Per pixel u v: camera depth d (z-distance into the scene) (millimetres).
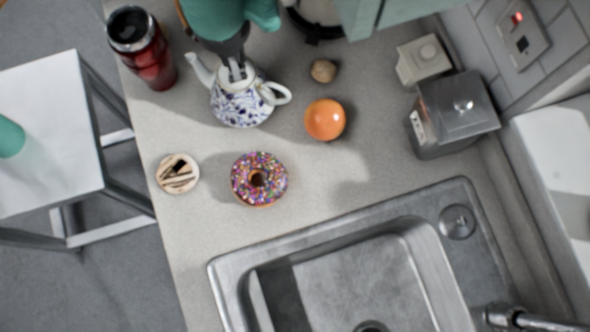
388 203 853
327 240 842
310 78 917
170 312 1695
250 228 852
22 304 1712
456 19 817
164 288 1716
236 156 884
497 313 764
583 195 693
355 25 341
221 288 826
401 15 344
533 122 721
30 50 1956
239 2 548
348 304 980
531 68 657
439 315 944
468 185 857
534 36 612
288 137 890
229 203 863
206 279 833
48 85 1128
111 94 1361
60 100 1118
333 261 1001
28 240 1377
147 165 884
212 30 557
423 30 936
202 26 551
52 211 1651
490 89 783
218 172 877
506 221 844
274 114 901
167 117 905
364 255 1003
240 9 556
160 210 863
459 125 734
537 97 676
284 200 862
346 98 906
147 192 1801
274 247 841
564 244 693
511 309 733
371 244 1008
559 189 696
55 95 1121
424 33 934
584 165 703
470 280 819
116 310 1701
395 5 327
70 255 1751
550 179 700
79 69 1136
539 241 775
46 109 1114
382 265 997
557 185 697
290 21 943
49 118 1108
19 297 1718
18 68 1141
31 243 1389
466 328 830
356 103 903
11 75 1137
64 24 1980
